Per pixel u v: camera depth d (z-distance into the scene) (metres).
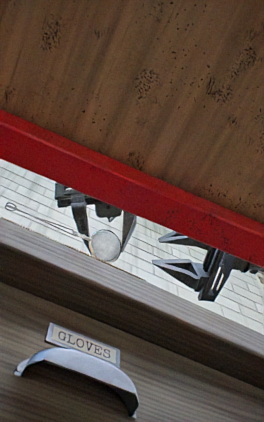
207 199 0.379
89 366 0.299
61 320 0.357
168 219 0.355
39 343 0.326
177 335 0.393
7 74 0.331
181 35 0.317
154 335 0.393
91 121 0.347
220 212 0.364
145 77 0.331
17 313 0.340
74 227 1.743
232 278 2.090
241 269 0.660
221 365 0.409
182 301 0.411
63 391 0.302
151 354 0.378
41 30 0.316
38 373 0.304
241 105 0.341
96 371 0.299
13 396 0.281
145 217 0.354
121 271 0.401
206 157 0.361
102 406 0.308
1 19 0.313
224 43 0.320
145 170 0.366
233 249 0.368
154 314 0.381
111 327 0.381
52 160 0.331
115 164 0.350
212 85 0.333
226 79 0.331
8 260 0.355
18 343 0.317
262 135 0.352
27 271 0.360
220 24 0.314
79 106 0.341
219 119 0.346
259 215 0.386
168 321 0.385
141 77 0.331
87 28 0.315
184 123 0.347
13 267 0.358
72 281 0.365
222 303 1.835
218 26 0.314
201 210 0.351
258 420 0.379
